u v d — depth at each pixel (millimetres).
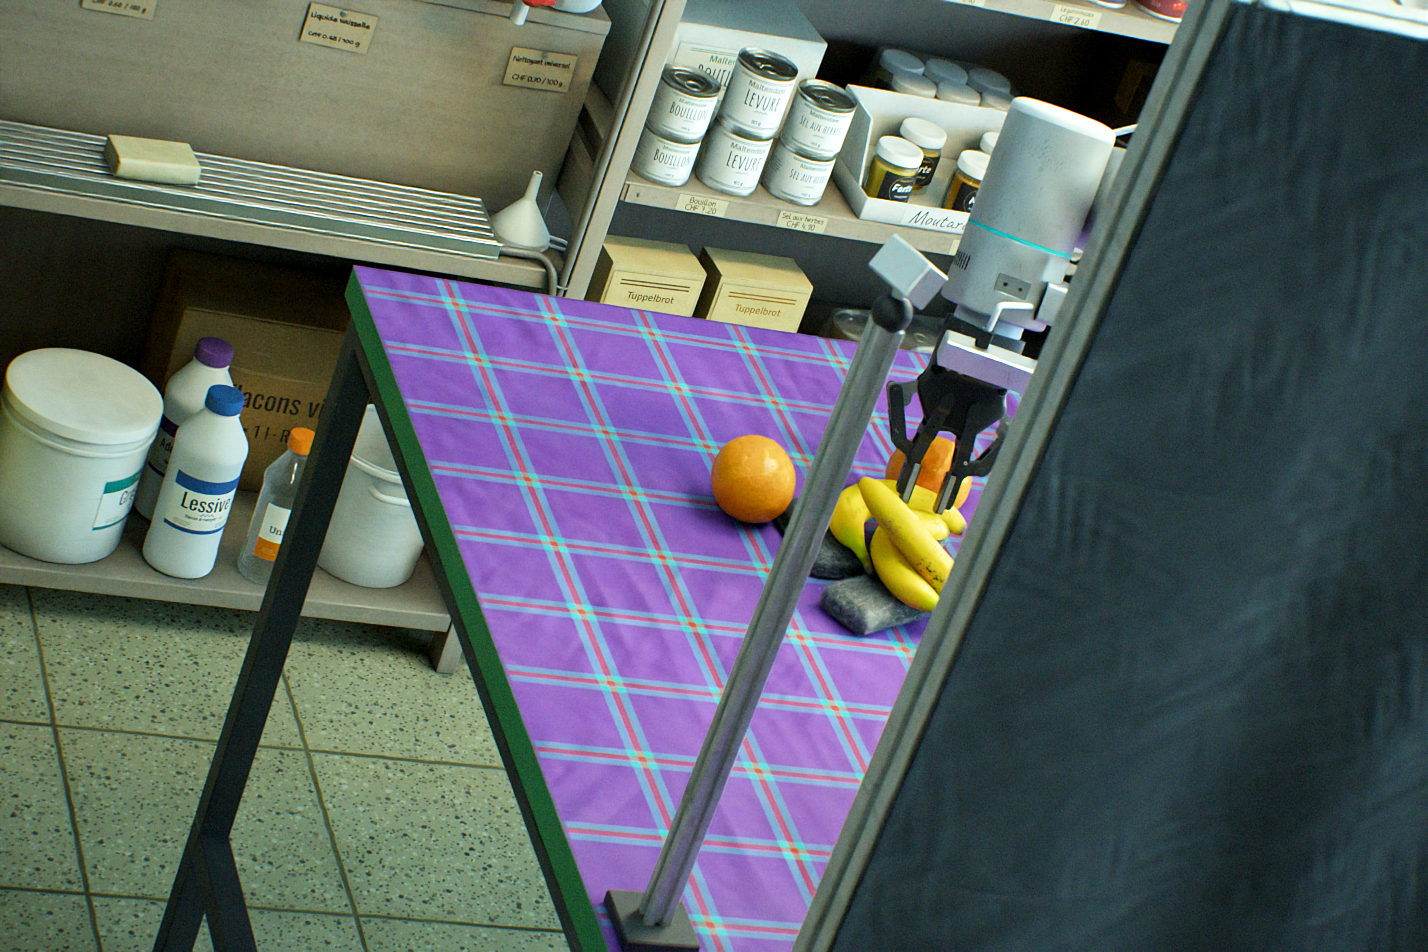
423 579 4507
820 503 2482
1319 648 2256
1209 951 2371
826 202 4313
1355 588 2235
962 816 2246
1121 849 2301
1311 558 2214
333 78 4148
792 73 4202
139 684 4269
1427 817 2359
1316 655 2258
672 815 2800
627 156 4158
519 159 4274
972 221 3197
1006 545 2139
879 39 4627
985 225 3180
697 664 3003
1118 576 2172
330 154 4201
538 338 3415
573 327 3458
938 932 2291
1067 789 2253
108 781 4088
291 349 4453
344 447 3482
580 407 3324
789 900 2753
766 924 2716
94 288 4516
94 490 4232
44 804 4015
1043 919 2309
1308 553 2210
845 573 3196
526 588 3020
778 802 2864
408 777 4281
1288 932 2370
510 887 4159
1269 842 2329
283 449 4528
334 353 4471
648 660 2984
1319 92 2021
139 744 4167
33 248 4462
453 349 3341
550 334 3430
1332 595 2235
